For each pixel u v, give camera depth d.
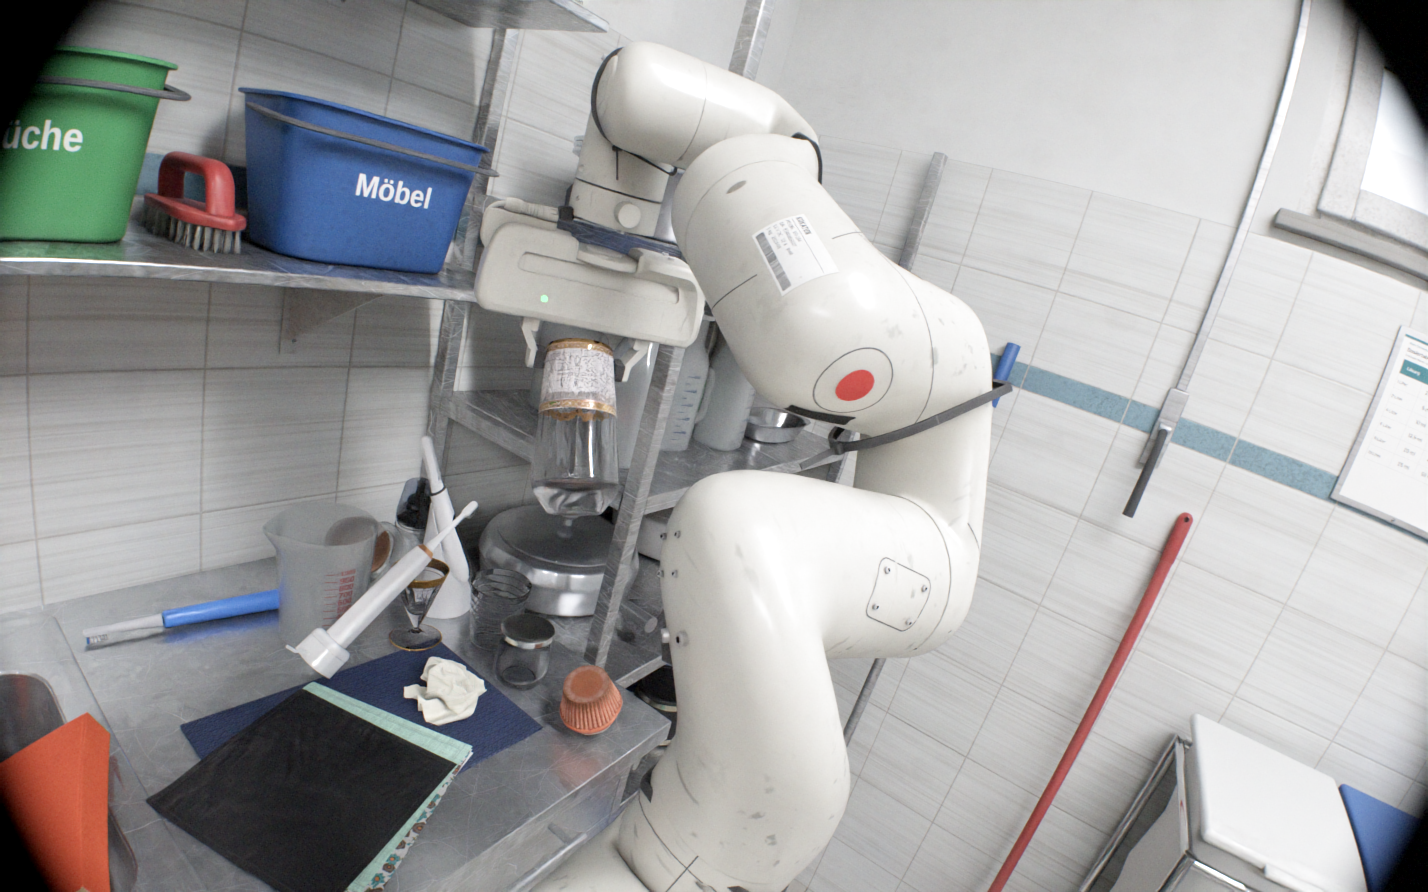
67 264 0.443
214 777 0.591
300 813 0.589
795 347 0.286
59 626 0.691
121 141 0.485
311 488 0.984
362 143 0.655
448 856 0.607
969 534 0.336
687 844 0.284
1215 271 1.143
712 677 0.251
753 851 0.272
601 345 0.605
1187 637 1.235
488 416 1.055
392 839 0.601
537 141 1.077
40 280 0.608
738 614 0.246
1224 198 1.124
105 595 0.771
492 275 0.546
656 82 0.433
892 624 0.306
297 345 0.886
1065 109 1.246
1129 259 1.218
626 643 1.146
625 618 1.218
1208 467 1.188
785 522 0.265
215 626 0.793
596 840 0.329
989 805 1.480
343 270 0.680
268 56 0.713
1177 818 1.075
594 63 1.104
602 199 0.534
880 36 1.416
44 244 0.464
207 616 0.785
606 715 0.794
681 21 1.232
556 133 1.101
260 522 0.934
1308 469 1.098
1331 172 1.088
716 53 1.345
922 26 1.366
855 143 1.471
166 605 0.796
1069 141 1.251
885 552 0.297
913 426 0.323
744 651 0.244
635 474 0.886
